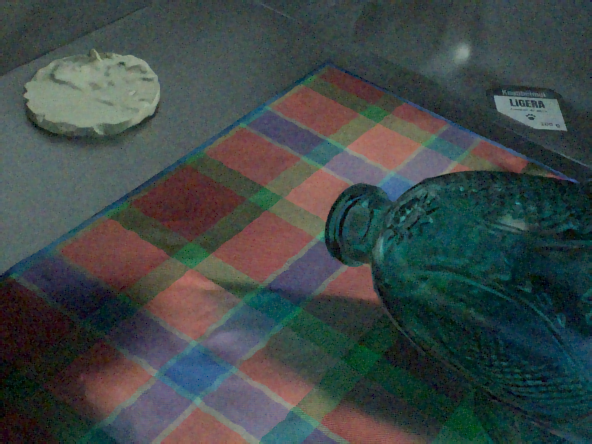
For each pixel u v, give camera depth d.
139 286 0.574
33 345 0.530
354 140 0.718
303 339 0.558
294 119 0.729
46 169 0.648
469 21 1.094
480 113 0.769
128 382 0.519
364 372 0.545
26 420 0.492
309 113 0.738
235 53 0.793
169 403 0.512
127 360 0.529
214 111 0.726
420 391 0.540
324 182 0.674
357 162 0.697
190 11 0.837
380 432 0.515
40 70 0.720
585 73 1.060
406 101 0.769
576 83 1.070
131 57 0.741
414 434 0.517
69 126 0.674
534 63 1.089
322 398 0.527
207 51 0.790
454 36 1.095
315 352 0.552
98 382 0.516
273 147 0.698
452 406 0.535
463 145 0.732
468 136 0.742
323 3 0.879
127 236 0.606
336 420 0.517
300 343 0.556
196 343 0.546
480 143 0.737
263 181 0.666
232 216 0.634
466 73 1.093
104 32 0.792
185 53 0.783
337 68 0.794
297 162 0.688
